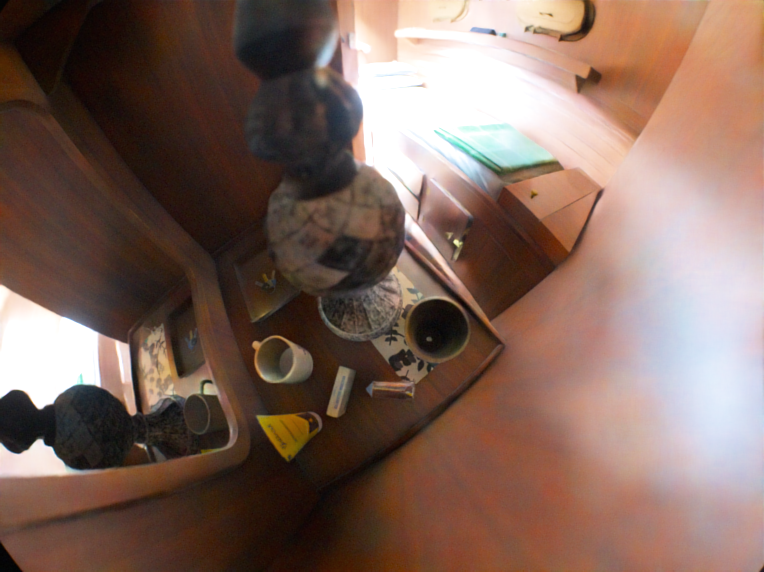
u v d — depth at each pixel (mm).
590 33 279
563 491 50
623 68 276
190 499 78
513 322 557
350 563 68
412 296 471
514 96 876
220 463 142
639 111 334
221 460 147
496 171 708
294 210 167
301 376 347
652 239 124
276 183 533
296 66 81
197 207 401
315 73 91
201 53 163
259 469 202
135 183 222
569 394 117
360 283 212
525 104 855
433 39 1027
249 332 426
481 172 739
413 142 961
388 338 425
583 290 250
